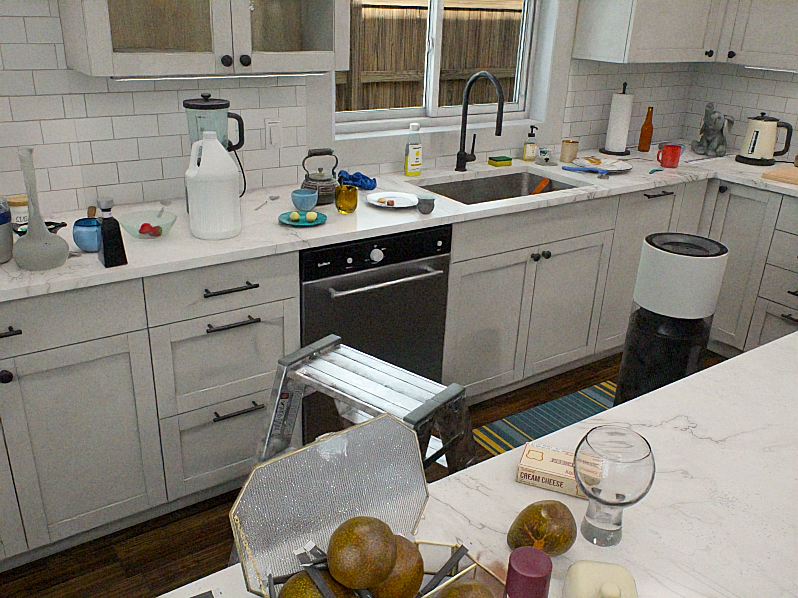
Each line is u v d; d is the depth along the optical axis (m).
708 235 3.435
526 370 3.063
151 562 2.154
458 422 1.684
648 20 3.159
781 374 1.471
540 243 2.830
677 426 1.273
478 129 3.240
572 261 2.997
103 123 2.317
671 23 3.253
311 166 2.817
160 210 2.386
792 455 1.202
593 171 3.211
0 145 2.172
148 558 2.169
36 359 1.859
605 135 3.738
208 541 2.245
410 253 2.445
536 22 3.353
